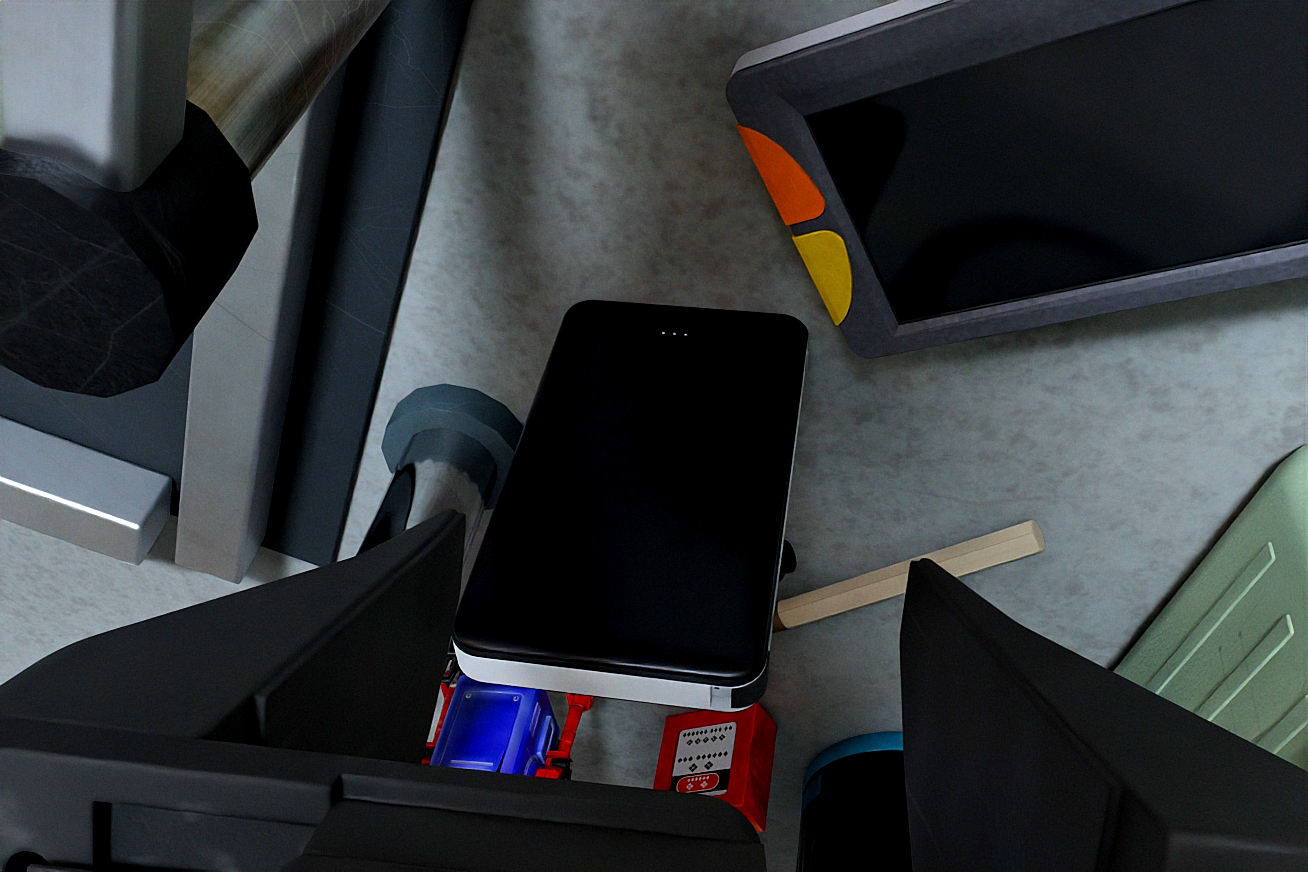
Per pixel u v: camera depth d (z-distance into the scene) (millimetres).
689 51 289
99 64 117
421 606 142
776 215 317
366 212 333
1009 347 333
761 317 334
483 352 367
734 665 251
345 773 83
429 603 146
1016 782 115
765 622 260
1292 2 233
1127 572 386
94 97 120
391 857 75
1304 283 304
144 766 81
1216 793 94
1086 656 417
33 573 491
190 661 100
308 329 367
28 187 124
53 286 133
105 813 83
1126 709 111
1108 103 258
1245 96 249
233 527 398
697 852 80
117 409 406
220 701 93
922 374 345
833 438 367
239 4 163
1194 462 350
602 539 277
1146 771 97
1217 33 241
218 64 155
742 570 269
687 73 293
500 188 325
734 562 271
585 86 300
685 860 79
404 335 367
